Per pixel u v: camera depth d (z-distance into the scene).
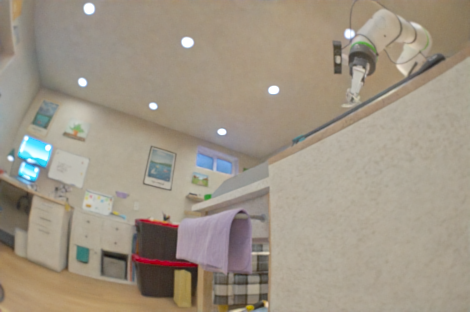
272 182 0.344
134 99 2.424
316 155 0.277
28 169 1.337
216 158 3.608
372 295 0.133
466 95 0.074
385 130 0.185
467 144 0.078
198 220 0.476
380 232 0.160
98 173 2.152
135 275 1.637
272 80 2.152
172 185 2.783
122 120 2.619
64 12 0.956
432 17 0.693
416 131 0.145
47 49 1.273
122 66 1.865
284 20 1.414
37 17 0.798
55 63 1.523
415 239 0.118
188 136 3.271
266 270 1.093
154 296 1.313
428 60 0.134
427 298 0.070
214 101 2.530
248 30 1.556
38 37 1.046
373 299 0.129
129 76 2.027
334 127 0.259
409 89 0.155
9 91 0.949
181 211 2.714
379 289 0.129
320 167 0.265
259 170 0.467
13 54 0.653
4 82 0.784
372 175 0.191
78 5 0.966
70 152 1.946
